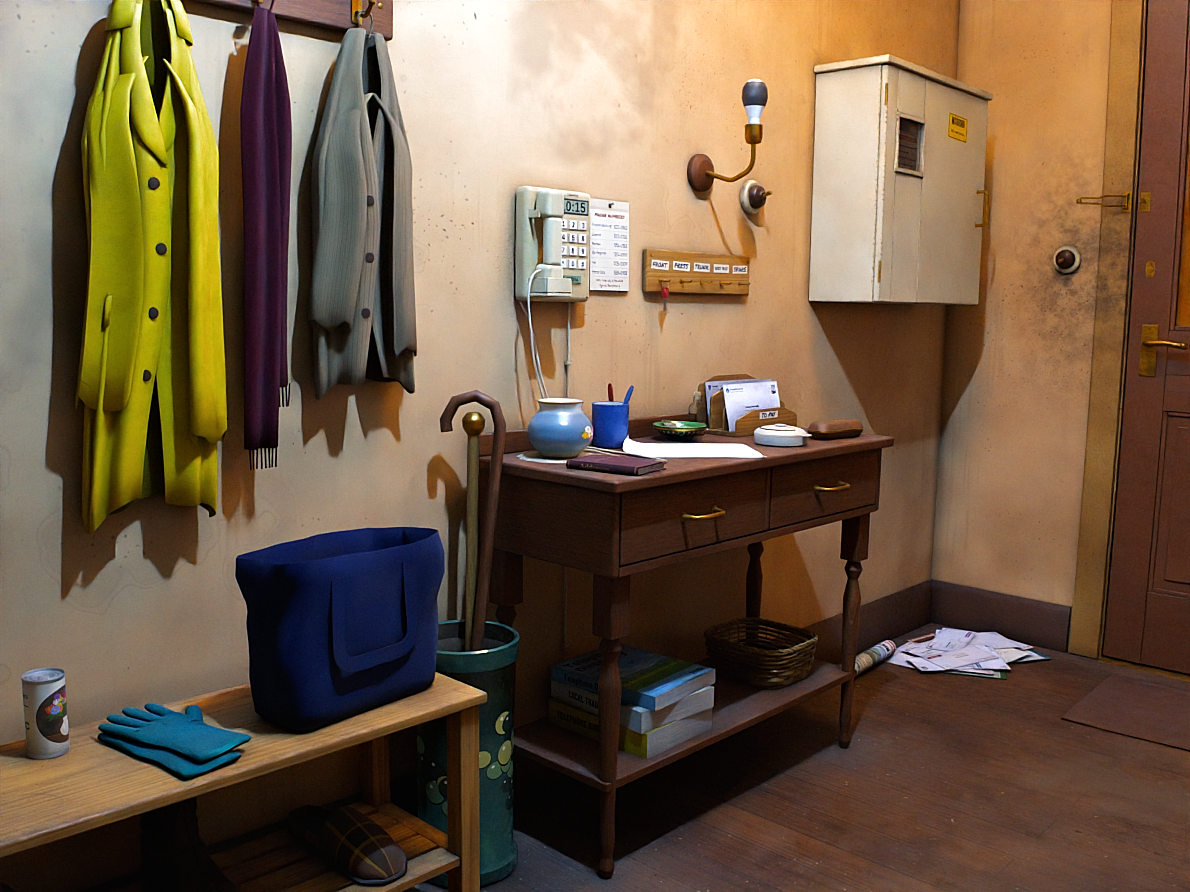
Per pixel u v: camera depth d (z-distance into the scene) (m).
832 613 3.214
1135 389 3.160
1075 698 2.952
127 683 1.657
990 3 3.359
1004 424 3.454
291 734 1.562
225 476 1.746
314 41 1.779
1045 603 3.396
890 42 3.133
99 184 1.489
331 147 1.754
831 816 2.252
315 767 1.929
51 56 1.480
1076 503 3.310
